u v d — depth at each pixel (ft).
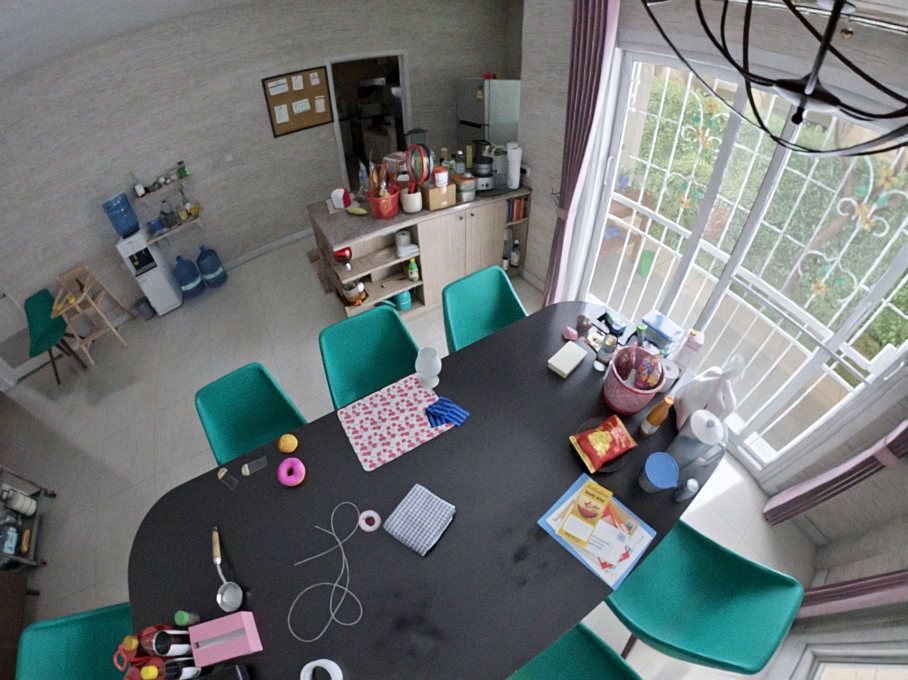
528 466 3.439
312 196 11.404
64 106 4.394
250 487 3.161
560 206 6.728
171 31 5.099
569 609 2.358
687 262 5.426
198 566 2.433
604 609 3.983
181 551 2.505
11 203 4.546
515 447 3.606
